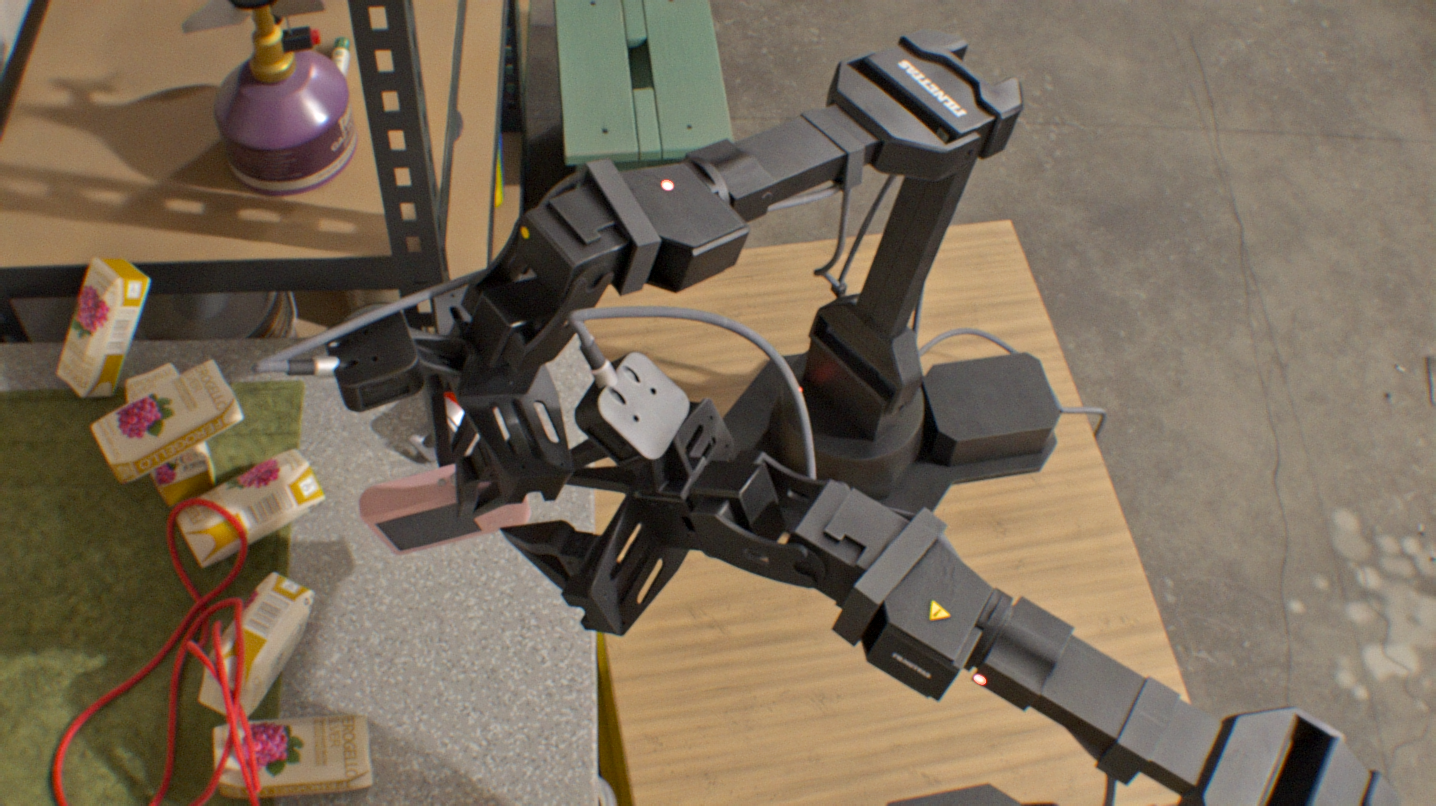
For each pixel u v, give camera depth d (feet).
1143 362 7.411
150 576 3.390
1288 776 2.474
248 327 4.418
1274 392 7.356
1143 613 4.156
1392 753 6.289
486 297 2.661
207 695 3.069
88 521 3.459
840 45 8.551
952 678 2.436
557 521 2.779
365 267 3.694
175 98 3.946
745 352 4.581
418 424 3.677
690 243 2.666
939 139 3.145
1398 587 6.764
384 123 3.262
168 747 3.150
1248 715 2.473
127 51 4.045
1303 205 8.088
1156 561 6.787
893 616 2.446
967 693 4.000
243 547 3.336
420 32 4.119
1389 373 7.469
